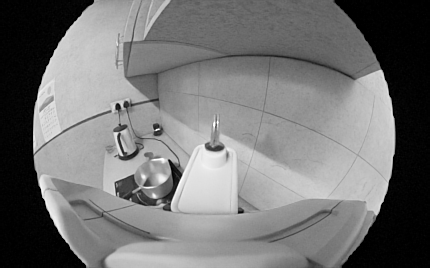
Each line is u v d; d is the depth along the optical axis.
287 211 0.052
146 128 0.936
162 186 0.351
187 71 0.475
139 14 0.080
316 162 0.198
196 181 0.117
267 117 0.279
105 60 0.415
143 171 0.424
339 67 0.081
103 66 0.428
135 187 0.391
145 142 0.833
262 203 0.375
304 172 0.229
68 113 0.302
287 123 0.240
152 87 0.824
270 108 0.264
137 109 0.807
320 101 0.159
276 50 0.163
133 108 0.777
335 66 0.090
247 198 0.434
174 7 0.053
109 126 0.661
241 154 0.391
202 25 0.105
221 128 0.428
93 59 0.323
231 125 0.386
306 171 0.224
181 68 0.505
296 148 0.237
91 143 0.556
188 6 0.056
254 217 0.053
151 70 0.558
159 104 0.933
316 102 0.168
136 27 0.097
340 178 0.139
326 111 0.154
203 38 0.158
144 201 0.343
